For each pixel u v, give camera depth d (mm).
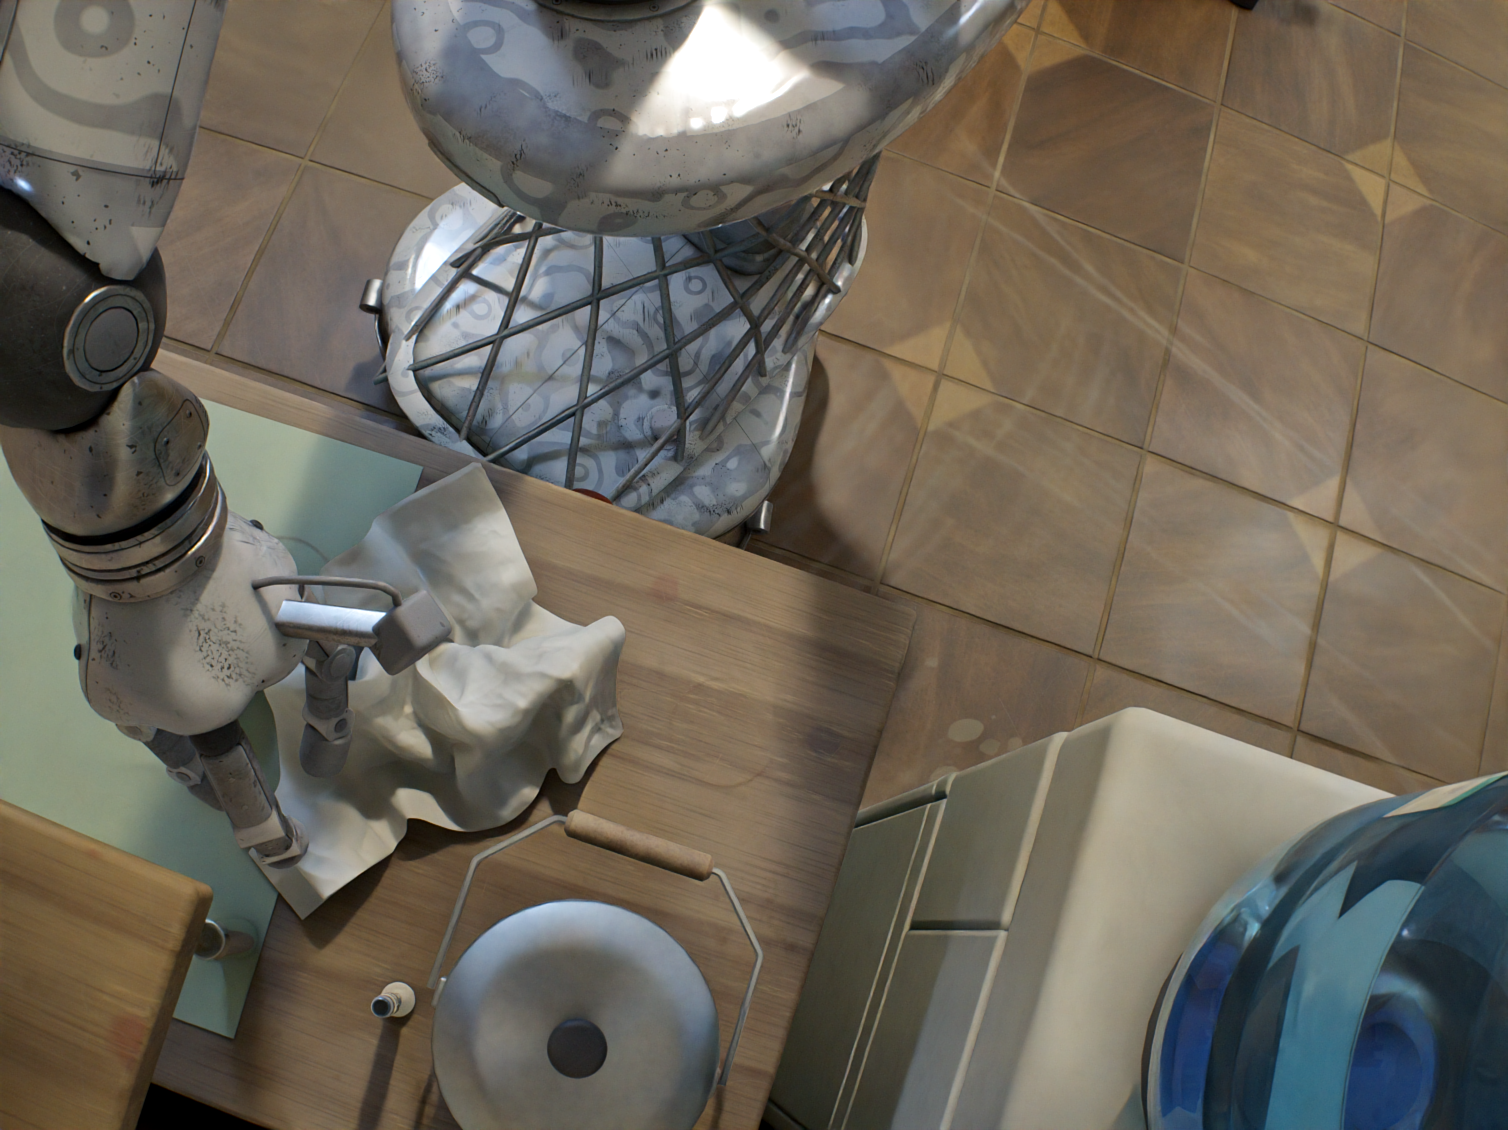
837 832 845
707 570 874
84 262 357
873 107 823
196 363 866
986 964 806
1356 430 1864
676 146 793
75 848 320
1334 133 1985
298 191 1757
